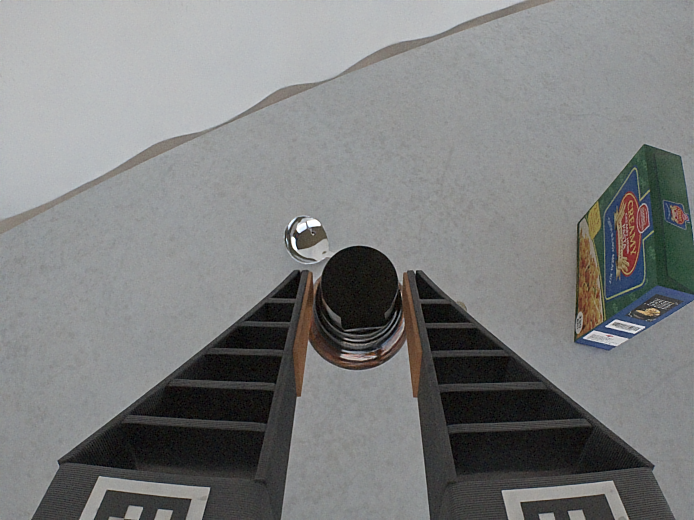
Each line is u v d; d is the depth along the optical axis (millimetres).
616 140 524
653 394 389
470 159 498
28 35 315
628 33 628
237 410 90
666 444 368
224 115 500
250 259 435
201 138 496
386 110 524
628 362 403
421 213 465
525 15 624
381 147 500
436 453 77
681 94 575
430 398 86
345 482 353
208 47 418
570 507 61
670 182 336
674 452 365
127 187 465
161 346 395
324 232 442
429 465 84
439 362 97
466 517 62
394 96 534
